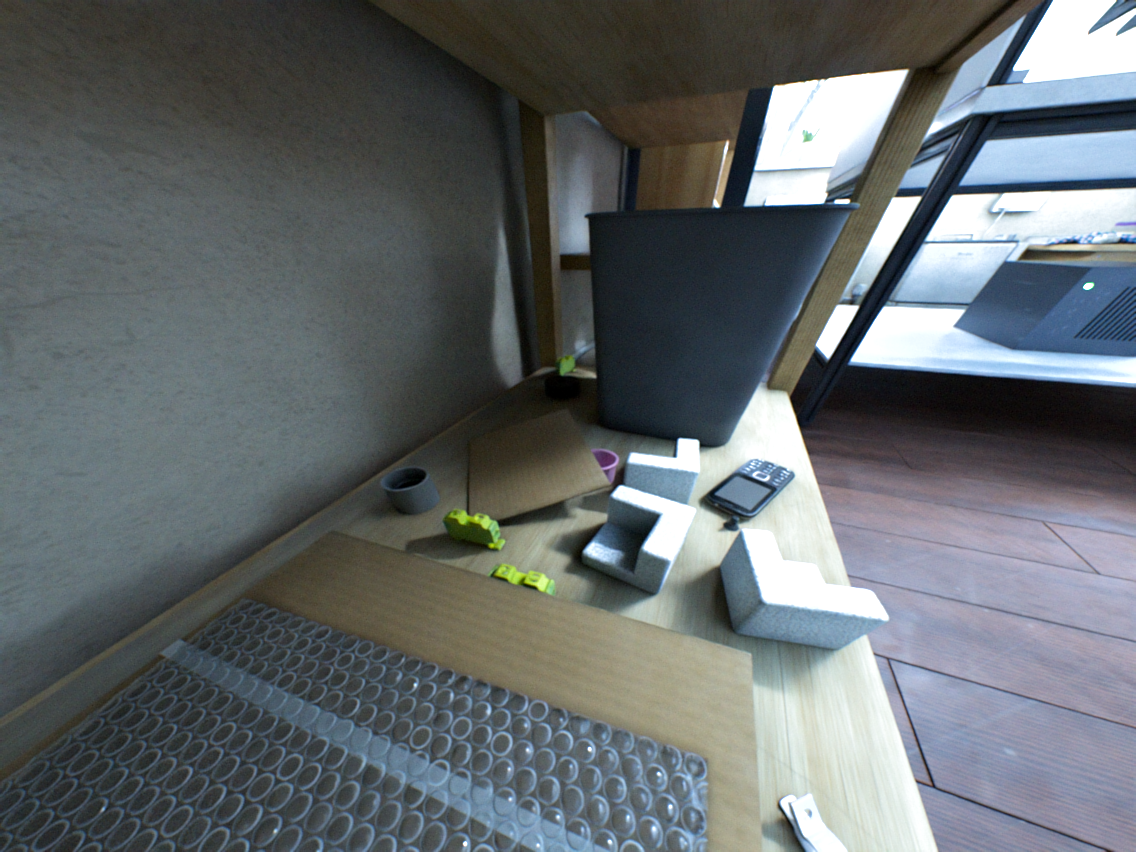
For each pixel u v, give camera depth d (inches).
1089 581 19.51
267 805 6.01
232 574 12.69
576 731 6.89
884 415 38.21
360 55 14.16
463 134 20.01
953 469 29.13
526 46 13.68
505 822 5.80
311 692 7.52
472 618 8.99
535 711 7.19
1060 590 19.03
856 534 22.79
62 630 10.79
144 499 11.72
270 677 7.80
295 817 5.88
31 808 6.02
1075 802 11.88
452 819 5.85
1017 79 18.41
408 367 20.78
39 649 10.47
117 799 6.11
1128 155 29.96
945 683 15.10
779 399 26.26
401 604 9.36
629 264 14.72
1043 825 11.42
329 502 18.26
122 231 9.85
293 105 12.61
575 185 34.26
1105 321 30.66
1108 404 40.19
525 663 8.02
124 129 9.44
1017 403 40.66
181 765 6.49
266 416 14.46
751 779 6.25
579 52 14.15
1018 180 42.27
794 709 8.88
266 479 15.10
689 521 11.52
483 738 6.80
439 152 18.84
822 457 30.92
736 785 6.18
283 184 12.95
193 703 7.37
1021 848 10.99
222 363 12.68
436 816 5.88
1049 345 32.96
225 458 13.53
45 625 10.45
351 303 16.53
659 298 15.25
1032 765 12.72
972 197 60.92
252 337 13.31
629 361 18.07
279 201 12.97
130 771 6.43
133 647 10.40
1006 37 17.80
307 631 8.72
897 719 13.98
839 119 64.86
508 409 25.12
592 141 35.14
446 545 13.82
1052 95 18.37
